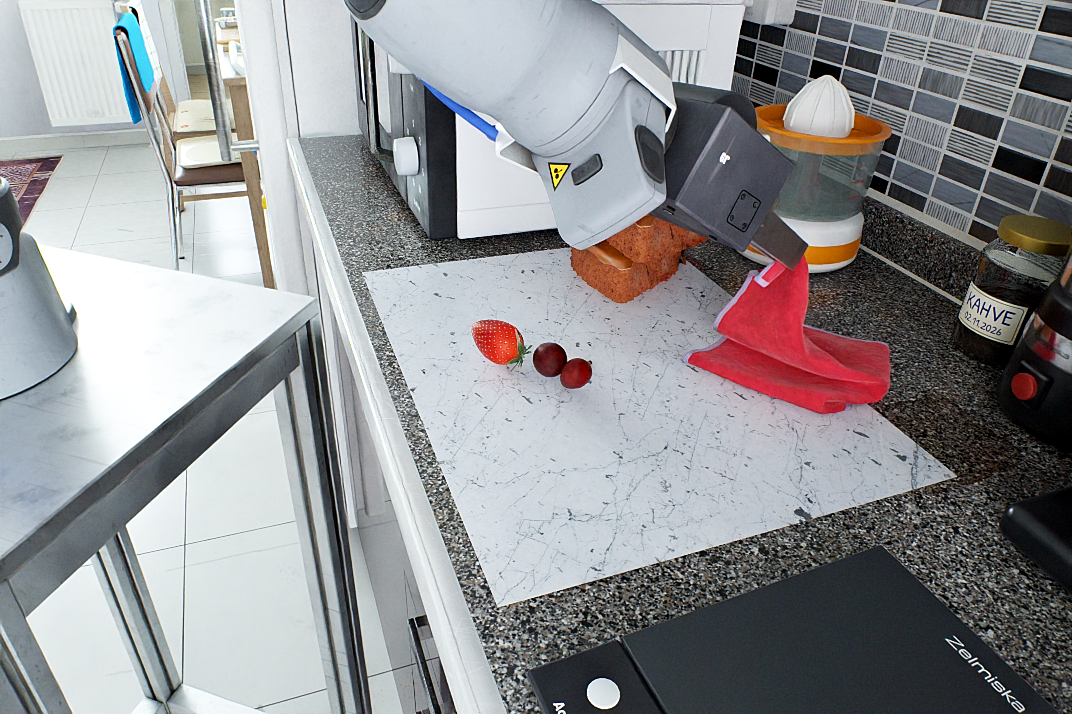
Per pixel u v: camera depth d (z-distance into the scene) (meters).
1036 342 0.542
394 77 0.835
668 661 0.353
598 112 0.399
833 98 0.733
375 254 0.791
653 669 0.349
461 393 0.577
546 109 0.395
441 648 0.407
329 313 1.353
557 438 0.534
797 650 0.361
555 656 0.382
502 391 0.581
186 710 1.144
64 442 0.512
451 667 0.384
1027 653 0.392
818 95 0.736
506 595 0.412
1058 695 0.371
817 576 0.402
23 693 0.463
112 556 0.987
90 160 3.788
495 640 0.388
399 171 0.785
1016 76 0.674
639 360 0.628
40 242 2.914
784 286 0.592
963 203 0.748
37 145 3.882
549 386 0.590
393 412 0.555
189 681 1.334
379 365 0.609
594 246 0.726
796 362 0.584
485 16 0.348
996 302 0.619
